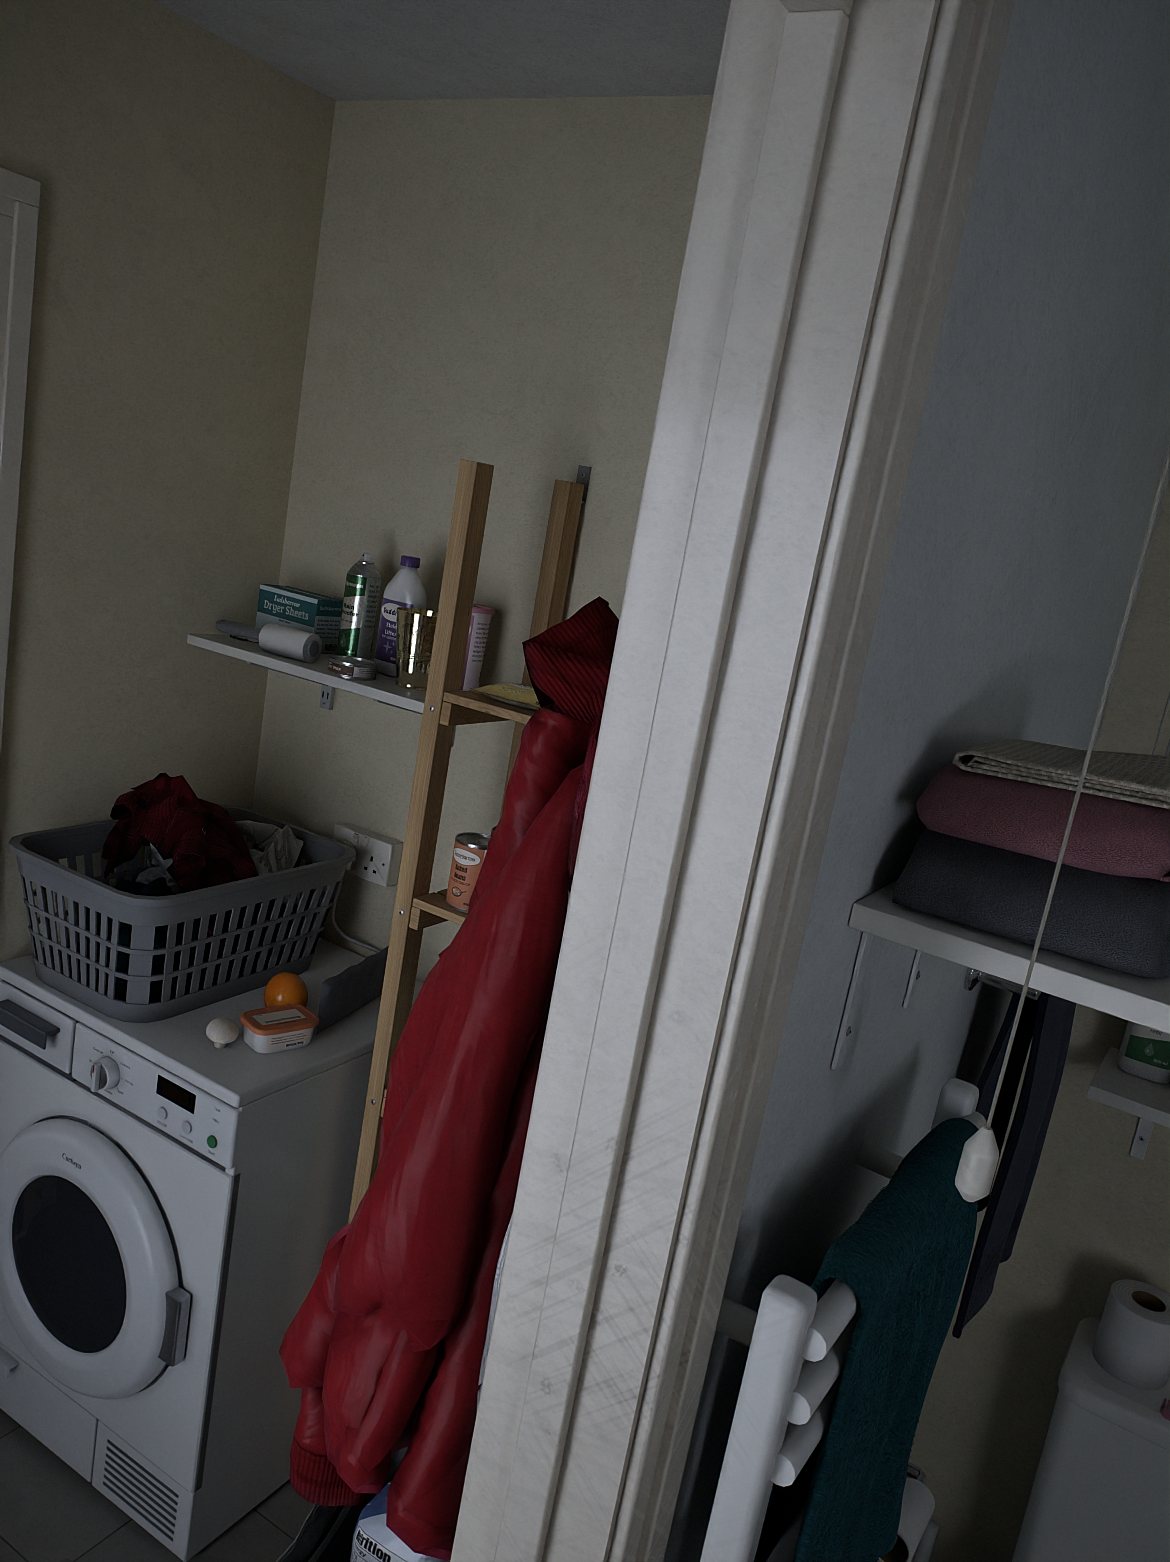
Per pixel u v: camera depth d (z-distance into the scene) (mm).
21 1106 2069
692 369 647
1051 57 734
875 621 731
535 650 843
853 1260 786
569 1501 765
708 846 670
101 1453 2052
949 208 604
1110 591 1428
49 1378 2105
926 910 838
